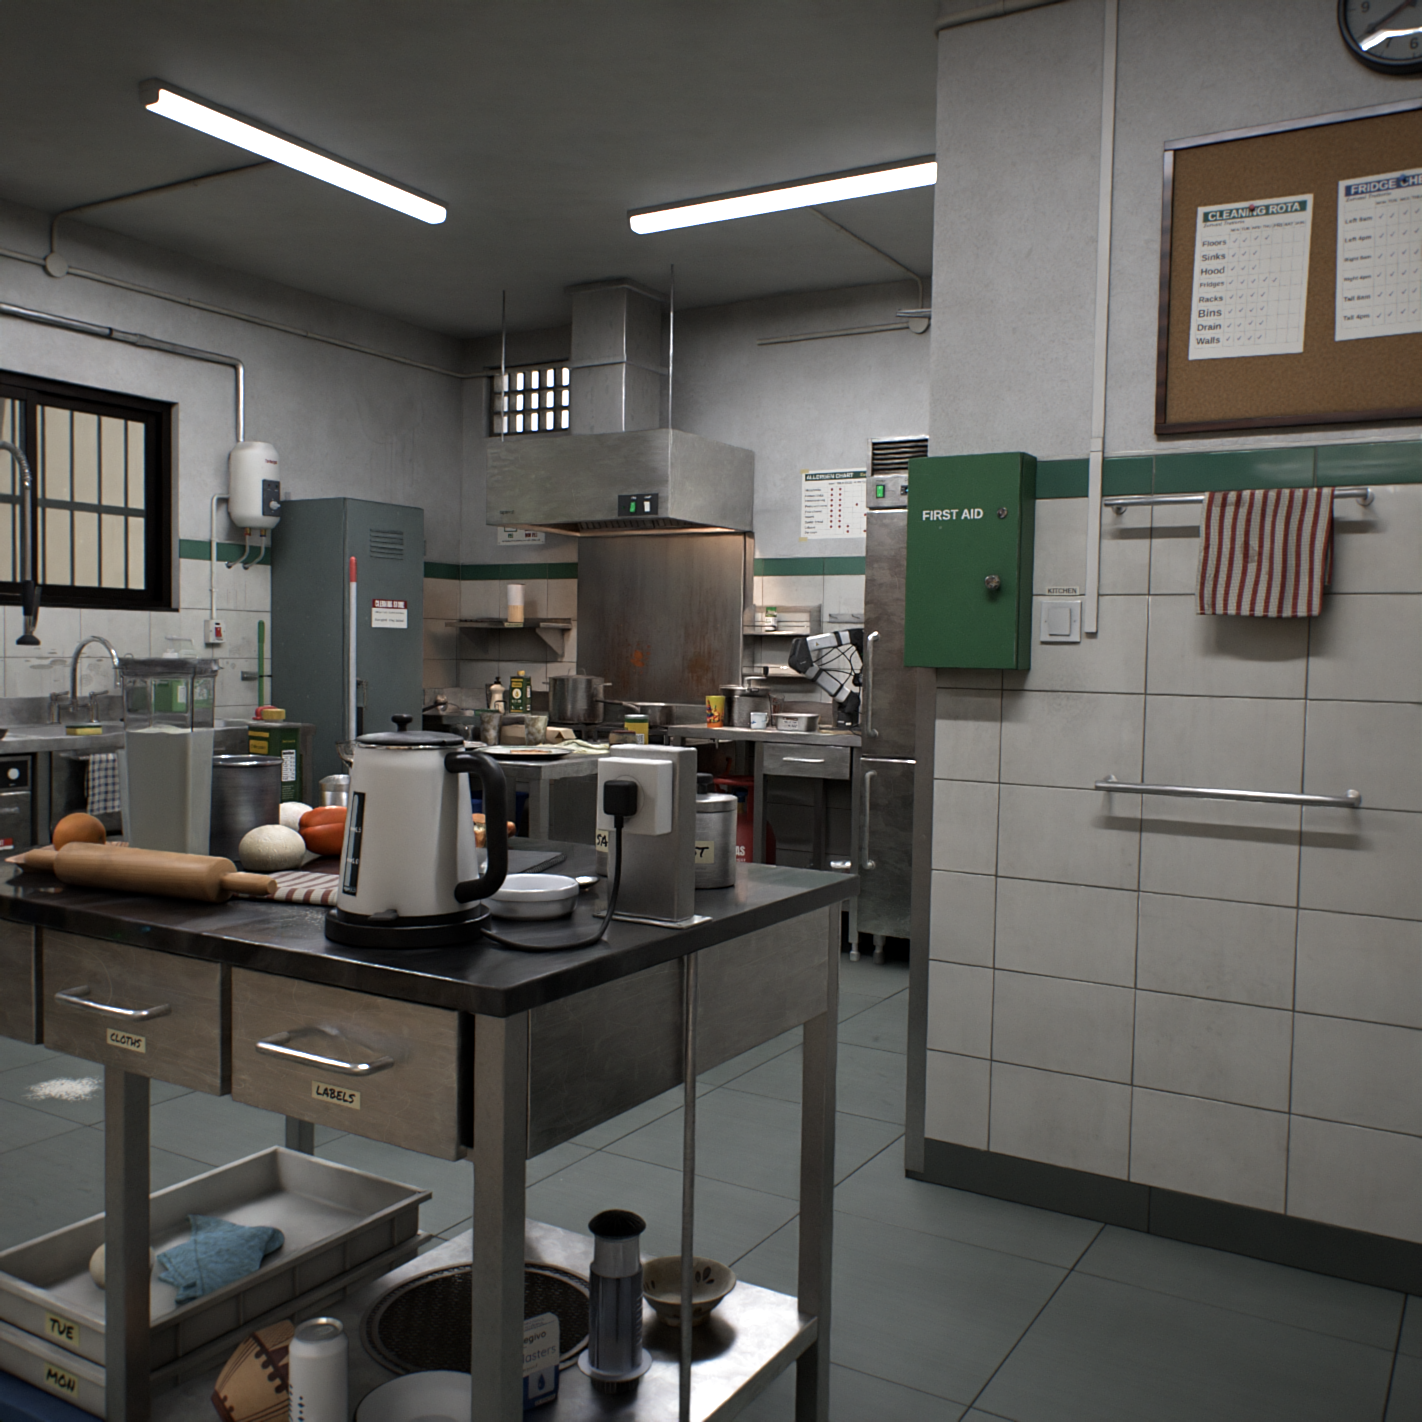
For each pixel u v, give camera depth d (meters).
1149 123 2.730
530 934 1.508
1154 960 2.771
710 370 6.167
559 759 3.842
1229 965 2.696
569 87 3.775
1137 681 2.771
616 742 4.038
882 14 3.309
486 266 5.577
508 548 6.807
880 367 5.736
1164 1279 2.594
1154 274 2.734
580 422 5.880
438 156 4.328
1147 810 2.769
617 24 3.388
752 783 5.625
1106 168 2.762
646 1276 1.968
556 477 5.758
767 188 4.533
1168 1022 2.761
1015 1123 2.936
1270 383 2.617
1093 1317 2.439
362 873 1.442
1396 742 2.530
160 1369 1.791
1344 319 2.545
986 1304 2.481
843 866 5.245
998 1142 2.957
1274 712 2.638
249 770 1.962
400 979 1.336
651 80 3.718
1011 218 2.882
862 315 5.771
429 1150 1.340
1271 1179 2.669
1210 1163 2.728
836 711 5.496
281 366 5.926
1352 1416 2.135
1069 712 2.845
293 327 5.950
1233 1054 2.698
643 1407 1.705
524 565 6.749
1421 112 2.470
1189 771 2.724
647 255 5.378
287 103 3.924
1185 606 2.717
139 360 5.323
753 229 5.021
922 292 5.611
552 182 4.551
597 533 6.438
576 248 5.301
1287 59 2.594
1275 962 2.652
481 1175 1.324
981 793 2.951
